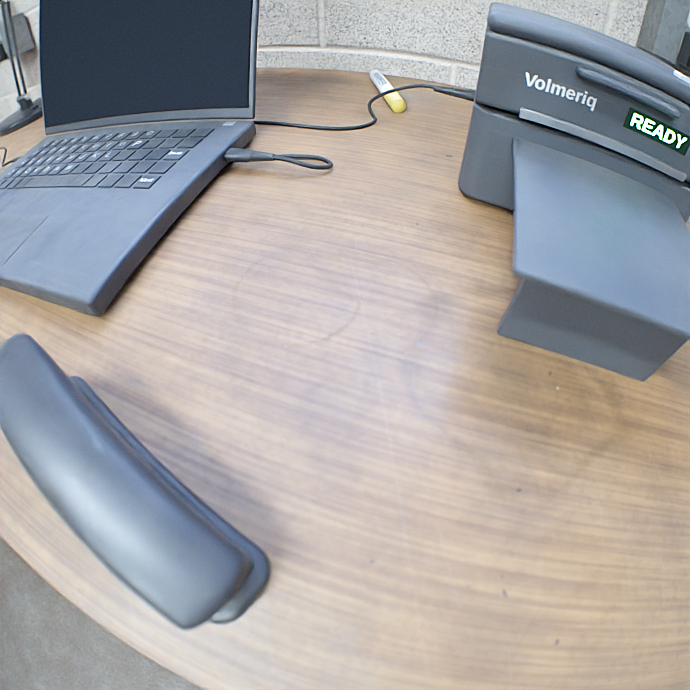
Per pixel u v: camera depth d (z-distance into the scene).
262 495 0.144
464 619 0.109
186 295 0.211
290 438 0.159
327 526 0.135
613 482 0.134
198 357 0.185
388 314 0.198
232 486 0.146
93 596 0.112
